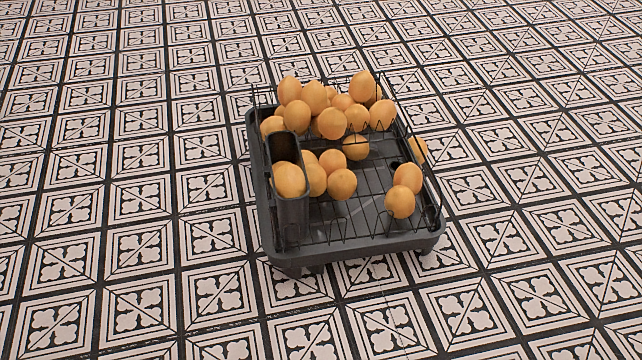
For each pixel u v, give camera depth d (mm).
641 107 1455
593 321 985
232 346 950
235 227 1150
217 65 1617
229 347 948
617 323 983
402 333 967
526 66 1605
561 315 994
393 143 1263
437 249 1106
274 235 954
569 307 1006
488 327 976
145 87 1532
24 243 1121
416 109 1454
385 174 1187
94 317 993
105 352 943
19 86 1535
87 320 989
